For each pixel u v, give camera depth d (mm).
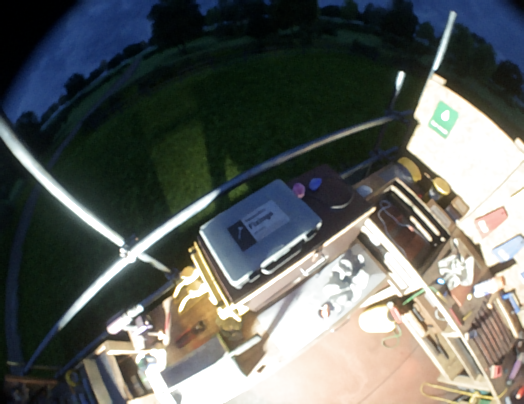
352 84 9254
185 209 741
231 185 800
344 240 849
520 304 774
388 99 8587
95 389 519
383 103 8194
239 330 817
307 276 951
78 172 6761
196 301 882
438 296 939
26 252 4391
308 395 1372
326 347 1554
